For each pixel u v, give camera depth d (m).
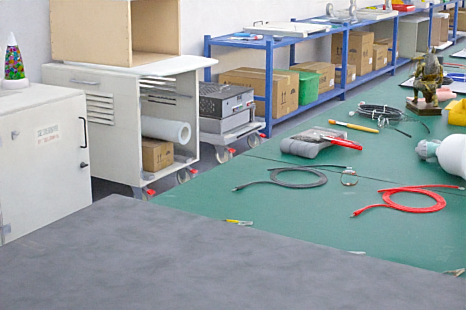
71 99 2.953
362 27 8.099
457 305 0.696
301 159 1.944
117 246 0.837
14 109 2.699
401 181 1.765
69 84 3.614
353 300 0.711
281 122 5.445
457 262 1.306
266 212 1.560
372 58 6.978
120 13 3.393
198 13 5.044
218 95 4.356
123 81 3.403
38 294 0.716
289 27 5.468
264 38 5.151
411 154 1.994
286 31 5.246
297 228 1.472
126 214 0.937
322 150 2.029
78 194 3.090
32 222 2.859
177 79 3.917
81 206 3.121
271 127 4.999
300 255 0.817
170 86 3.959
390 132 2.228
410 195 1.666
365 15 6.622
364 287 0.738
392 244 1.391
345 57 6.079
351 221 1.509
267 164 1.899
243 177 1.793
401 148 2.053
